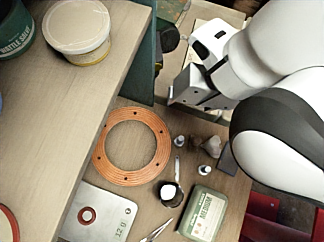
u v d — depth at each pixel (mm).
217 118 761
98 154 640
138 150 668
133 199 629
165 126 670
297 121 152
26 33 252
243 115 187
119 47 272
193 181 651
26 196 221
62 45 219
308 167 151
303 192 167
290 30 187
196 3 829
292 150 155
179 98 379
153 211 623
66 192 224
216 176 658
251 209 1421
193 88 334
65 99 251
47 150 234
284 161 161
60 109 247
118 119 671
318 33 174
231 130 202
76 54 226
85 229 585
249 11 978
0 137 236
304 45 188
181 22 801
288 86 186
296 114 154
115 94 264
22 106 246
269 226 1007
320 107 161
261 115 170
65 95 252
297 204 1455
